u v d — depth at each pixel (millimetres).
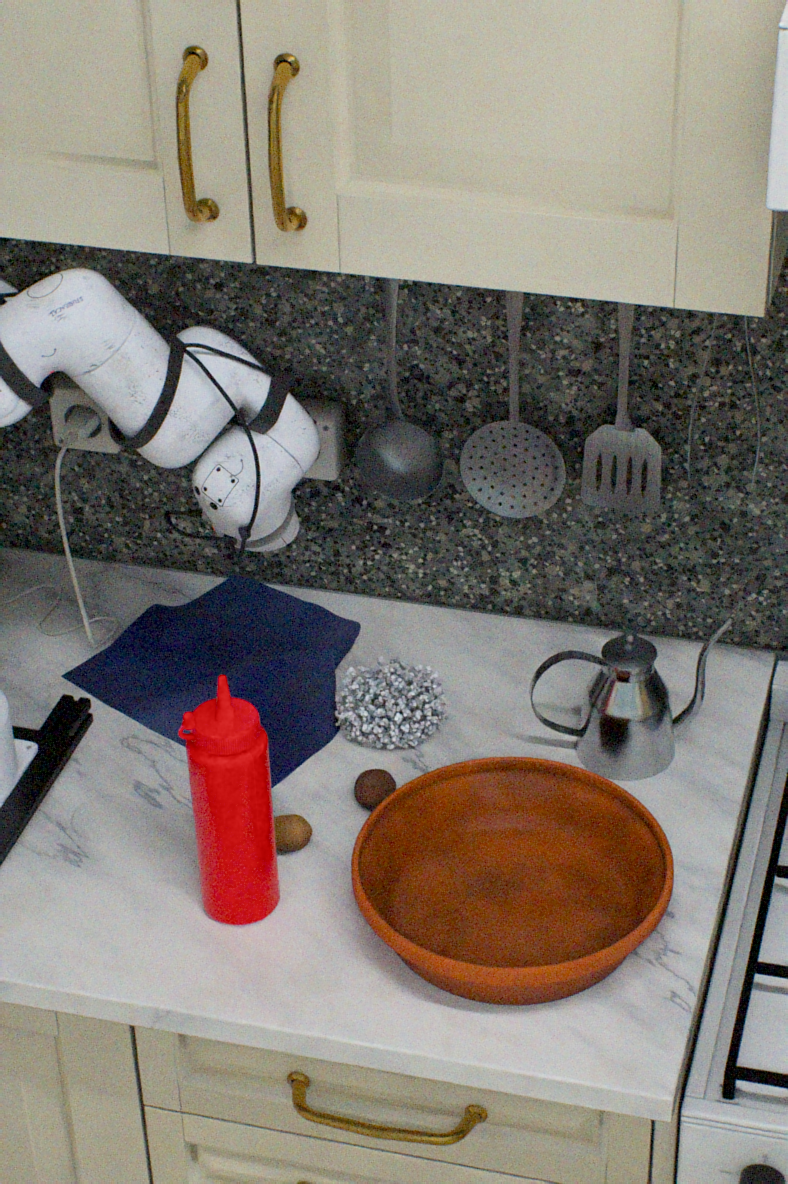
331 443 2381
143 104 1892
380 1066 2021
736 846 2258
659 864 2100
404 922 2115
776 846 2201
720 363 2262
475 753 2315
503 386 2339
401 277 1912
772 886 2160
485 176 1848
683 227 1822
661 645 2448
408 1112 2118
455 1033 2017
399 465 2378
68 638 2483
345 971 2080
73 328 1957
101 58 1872
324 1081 2113
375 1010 2041
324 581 2536
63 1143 2270
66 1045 2174
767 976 2125
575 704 2373
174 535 2553
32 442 2531
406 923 2114
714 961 2185
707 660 2425
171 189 1921
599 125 1794
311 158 1872
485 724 2351
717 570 2398
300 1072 2116
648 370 2287
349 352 2363
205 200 1915
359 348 2357
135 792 2281
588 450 2322
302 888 2167
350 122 1854
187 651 2457
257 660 2419
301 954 2098
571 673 2414
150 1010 2056
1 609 2528
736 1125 1987
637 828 2143
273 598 2529
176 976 2080
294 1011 2043
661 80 1767
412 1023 2028
